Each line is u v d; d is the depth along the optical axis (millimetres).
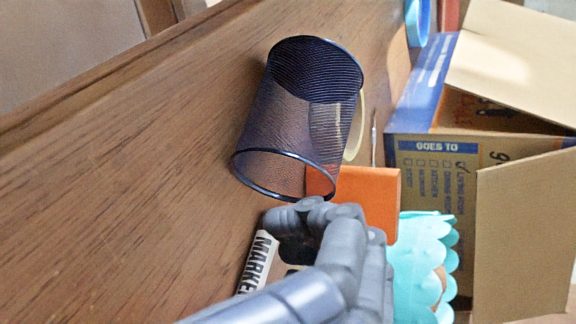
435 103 769
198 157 299
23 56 482
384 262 172
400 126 728
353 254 144
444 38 1004
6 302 188
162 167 269
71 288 217
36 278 200
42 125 205
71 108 218
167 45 291
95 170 225
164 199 272
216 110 314
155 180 264
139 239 255
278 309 122
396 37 771
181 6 720
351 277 136
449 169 714
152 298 268
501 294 745
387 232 428
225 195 331
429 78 853
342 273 134
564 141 620
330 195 331
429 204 768
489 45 765
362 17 595
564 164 617
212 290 324
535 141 635
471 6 894
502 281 729
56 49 519
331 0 493
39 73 502
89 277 226
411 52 890
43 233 201
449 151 696
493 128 671
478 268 708
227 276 341
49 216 204
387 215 426
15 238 190
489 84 660
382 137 730
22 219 192
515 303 761
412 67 908
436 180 735
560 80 707
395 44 768
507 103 626
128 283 250
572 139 614
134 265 253
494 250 690
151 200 262
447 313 660
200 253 308
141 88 249
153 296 269
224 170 328
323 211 174
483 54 735
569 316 2317
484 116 703
